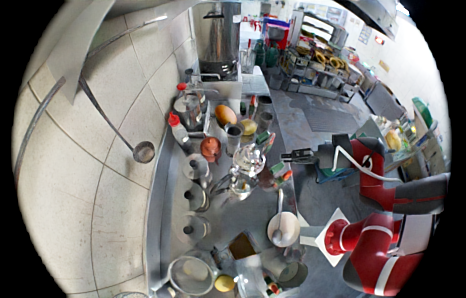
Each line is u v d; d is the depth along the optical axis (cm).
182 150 56.9
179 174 51.0
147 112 38.2
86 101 13.9
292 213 43.2
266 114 63.1
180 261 31.7
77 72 6.6
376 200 18.0
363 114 212.6
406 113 103.9
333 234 42.9
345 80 178.4
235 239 38.9
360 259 14.6
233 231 40.4
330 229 46.1
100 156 19.1
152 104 40.9
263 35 377.5
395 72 112.5
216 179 50.4
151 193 37.1
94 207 15.3
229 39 48.8
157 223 37.7
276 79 223.8
